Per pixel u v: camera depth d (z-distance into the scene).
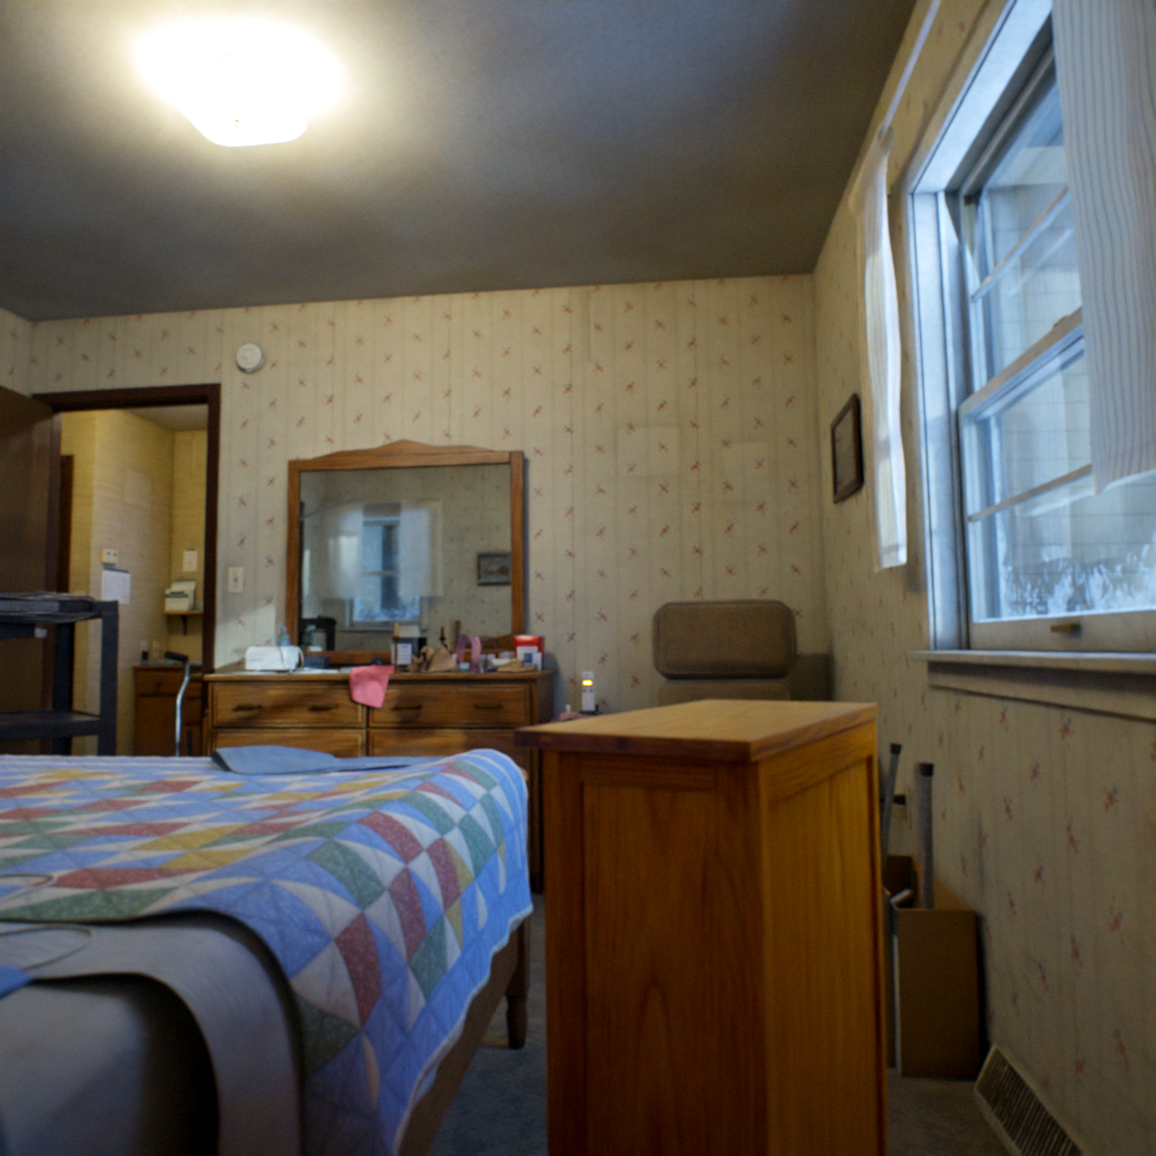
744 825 0.683
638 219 3.109
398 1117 0.899
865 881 0.973
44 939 0.719
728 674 3.173
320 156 2.674
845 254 2.936
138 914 0.752
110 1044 0.581
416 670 3.302
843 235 2.959
